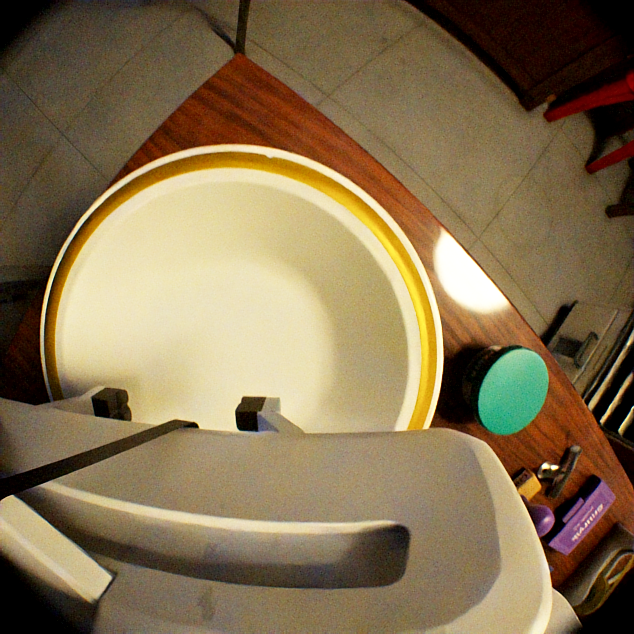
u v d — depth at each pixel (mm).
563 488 274
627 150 794
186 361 232
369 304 207
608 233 1066
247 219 202
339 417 227
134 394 219
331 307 228
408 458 78
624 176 1053
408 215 243
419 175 987
